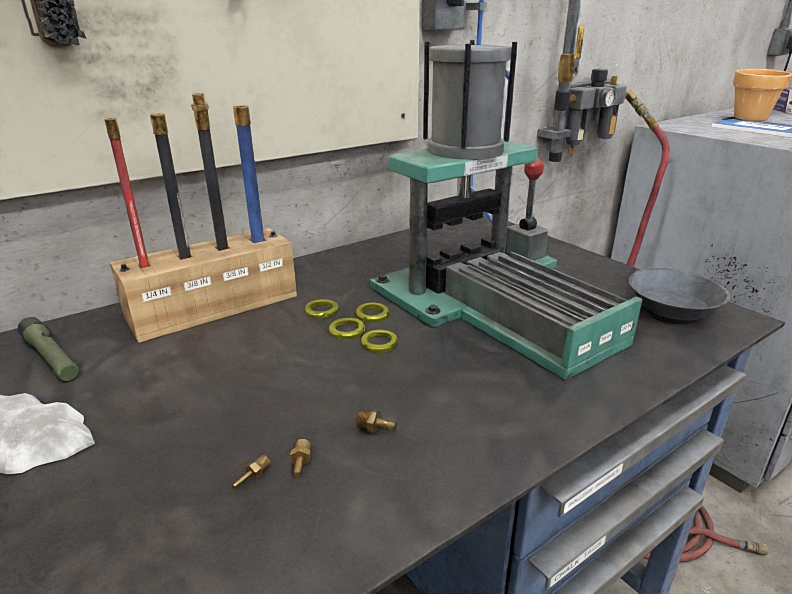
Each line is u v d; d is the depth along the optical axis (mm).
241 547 505
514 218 1513
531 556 716
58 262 895
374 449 619
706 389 817
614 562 855
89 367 766
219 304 876
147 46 822
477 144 822
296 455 589
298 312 905
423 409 681
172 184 801
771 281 1438
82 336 840
